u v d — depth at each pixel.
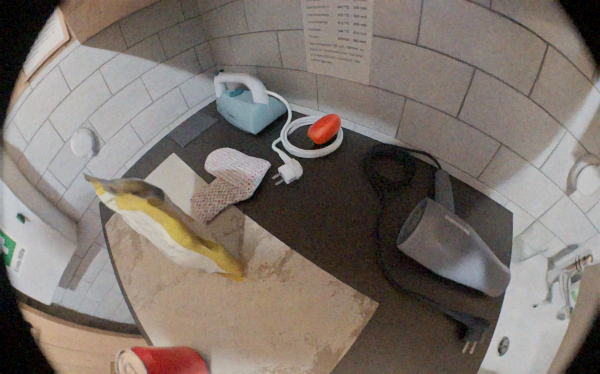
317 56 0.346
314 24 0.288
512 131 0.197
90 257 0.375
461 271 0.185
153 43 0.332
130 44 0.274
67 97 0.181
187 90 0.523
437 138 0.319
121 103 0.349
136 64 0.327
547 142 0.148
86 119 0.266
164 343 0.190
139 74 0.353
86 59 0.181
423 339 0.187
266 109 0.433
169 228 0.136
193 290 0.250
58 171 0.223
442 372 0.147
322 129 0.382
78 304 0.301
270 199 0.345
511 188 0.254
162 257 0.283
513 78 0.145
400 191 0.335
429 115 0.299
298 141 0.433
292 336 0.211
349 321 0.219
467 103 0.232
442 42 0.190
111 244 0.297
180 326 0.212
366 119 0.400
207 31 0.437
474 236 0.188
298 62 0.384
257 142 0.444
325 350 0.197
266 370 0.181
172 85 0.467
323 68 0.362
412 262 0.258
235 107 0.443
